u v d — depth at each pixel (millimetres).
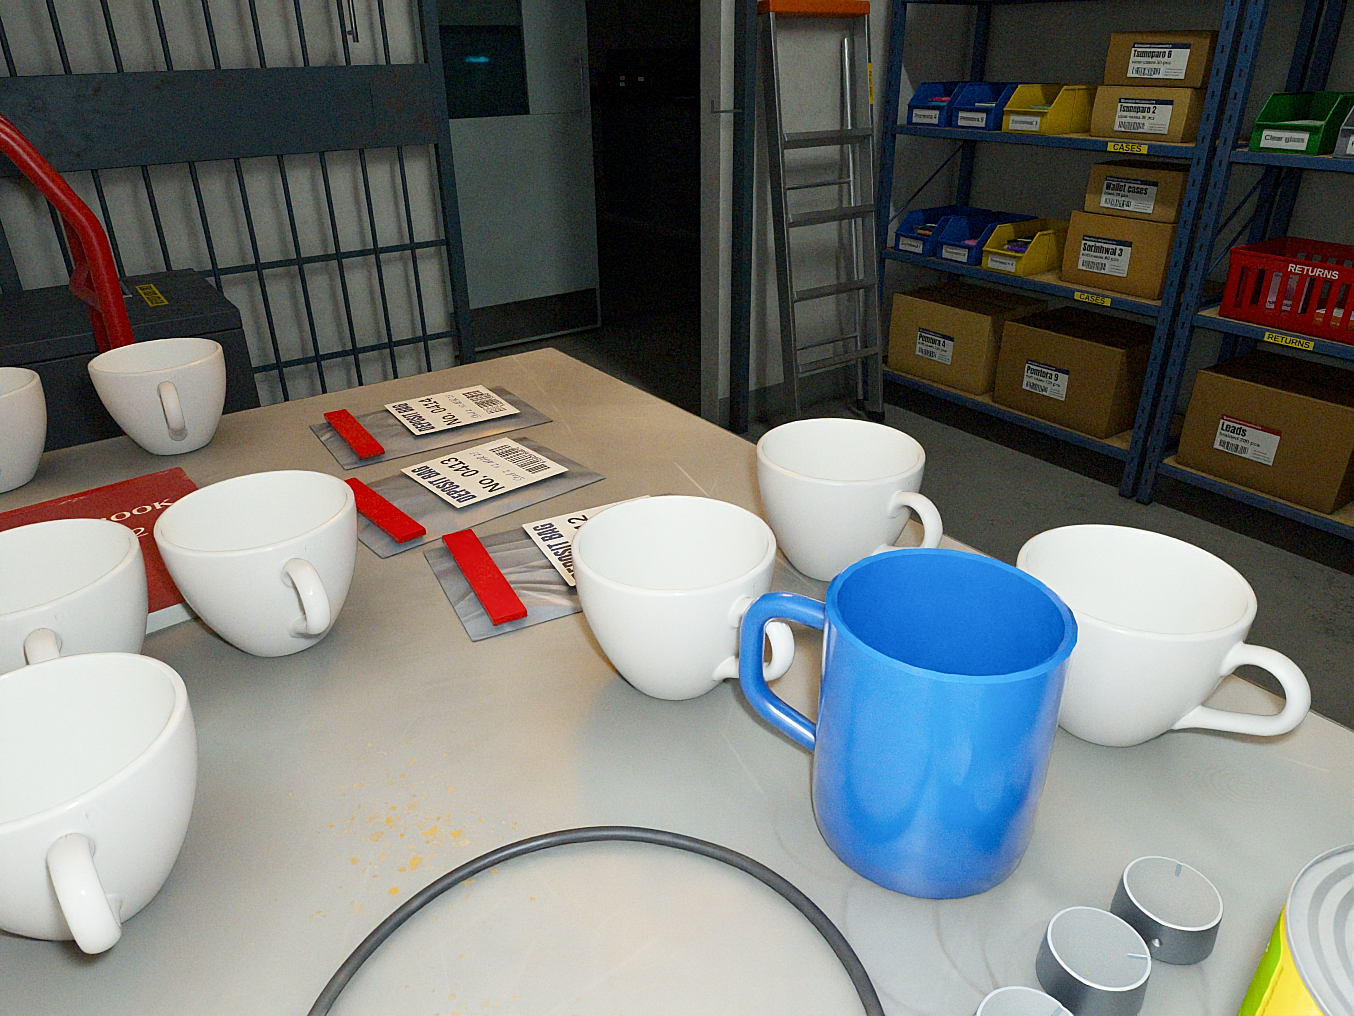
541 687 421
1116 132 2422
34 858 259
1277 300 2171
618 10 7020
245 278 2063
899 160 3134
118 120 1781
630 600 364
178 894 318
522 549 523
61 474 646
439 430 694
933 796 289
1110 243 2507
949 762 282
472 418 709
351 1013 277
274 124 1945
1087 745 380
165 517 427
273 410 758
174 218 1938
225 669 436
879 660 279
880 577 338
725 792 360
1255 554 2306
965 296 3114
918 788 289
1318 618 2042
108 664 327
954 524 2475
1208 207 2210
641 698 413
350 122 2033
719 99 2634
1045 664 274
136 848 283
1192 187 2228
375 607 484
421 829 343
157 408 639
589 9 6883
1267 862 323
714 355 2993
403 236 2239
